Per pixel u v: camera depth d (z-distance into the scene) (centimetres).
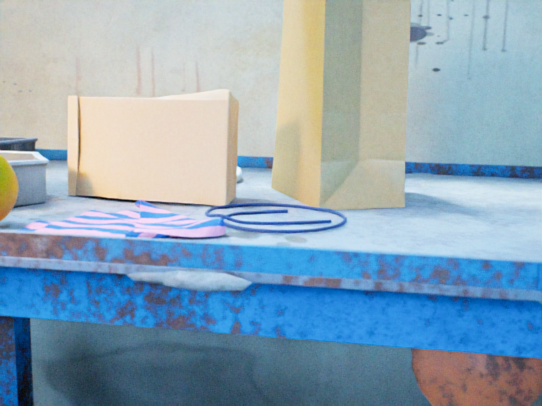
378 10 97.9
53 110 165.3
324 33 94.8
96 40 160.5
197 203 99.8
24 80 165.3
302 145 105.7
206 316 76.1
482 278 60.3
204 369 169.9
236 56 155.6
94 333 173.4
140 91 160.8
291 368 165.9
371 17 98.1
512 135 148.3
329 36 95.3
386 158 101.1
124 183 101.6
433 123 150.7
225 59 156.1
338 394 165.0
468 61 147.3
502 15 144.6
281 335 74.9
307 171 103.0
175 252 64.8
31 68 164.4
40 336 176.2
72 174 106.7
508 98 147.1
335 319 73.6
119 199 105.1
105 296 77.8
